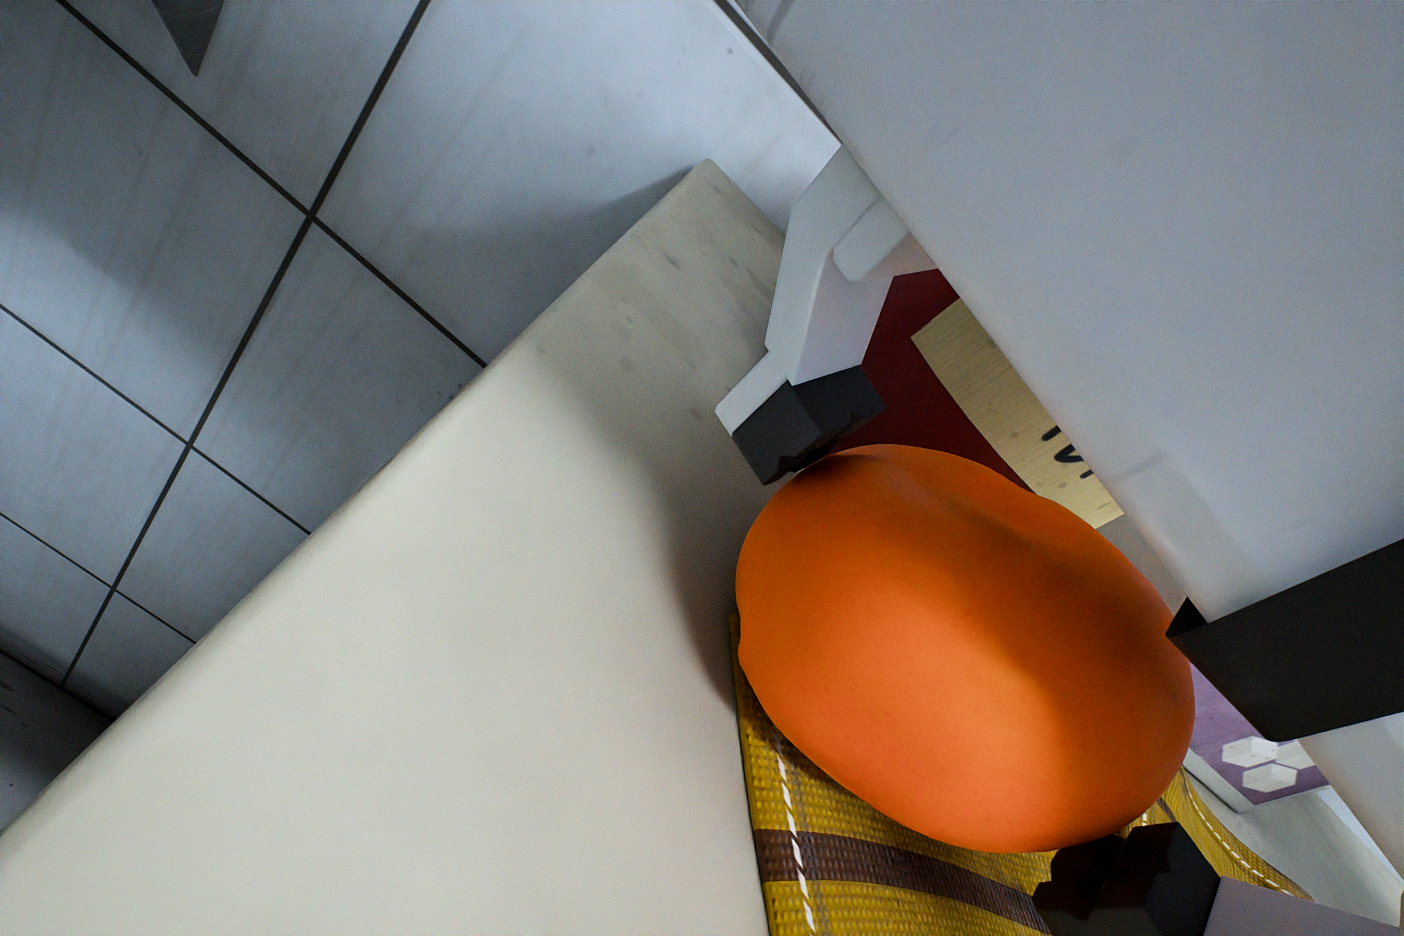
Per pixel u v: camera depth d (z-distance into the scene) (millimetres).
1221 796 265
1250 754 247
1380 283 51
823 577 95
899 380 167
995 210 68
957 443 162
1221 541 62
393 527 90
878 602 89
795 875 101
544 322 141
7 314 426
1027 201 65
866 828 118
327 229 352
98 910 54
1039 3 61
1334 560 57
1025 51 63
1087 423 68
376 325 376
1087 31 59
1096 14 58
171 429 450
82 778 58
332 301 374
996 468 161
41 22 326
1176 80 56
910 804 92
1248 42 53
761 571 105
